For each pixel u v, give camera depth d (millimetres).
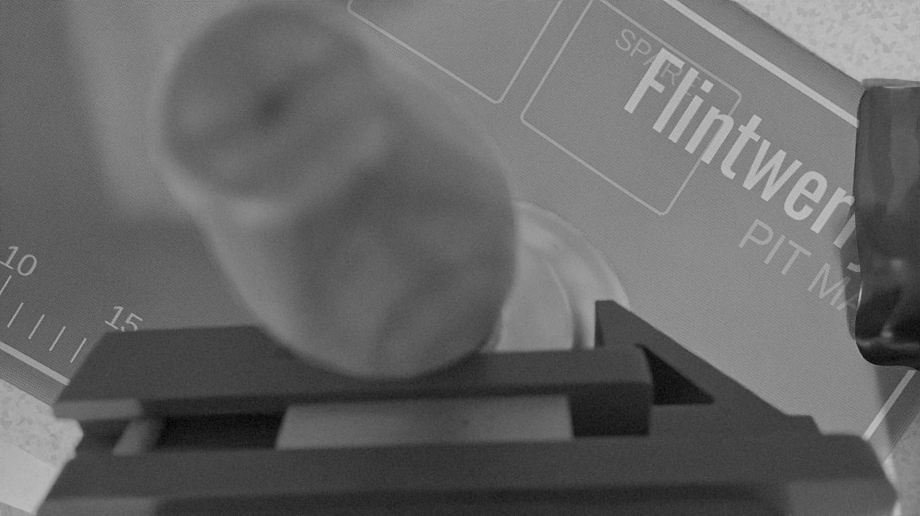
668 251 300
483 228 51
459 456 88
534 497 85
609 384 98
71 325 302
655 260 300
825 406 306
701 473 83
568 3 290
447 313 53
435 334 54
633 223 299
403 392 100
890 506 83
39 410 309
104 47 292
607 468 85
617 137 295
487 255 53
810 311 302
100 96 294
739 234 299
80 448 109
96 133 295
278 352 110
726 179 297
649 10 290
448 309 52
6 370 304
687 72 293
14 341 303
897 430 307
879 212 295
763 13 293
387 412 99
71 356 304
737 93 293
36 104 294
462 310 54
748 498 84
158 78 293
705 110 294
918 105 292
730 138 295
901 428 307
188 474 90
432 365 64
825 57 295
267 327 55
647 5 290
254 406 102
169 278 301
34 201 298
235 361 107
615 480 84
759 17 293
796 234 299
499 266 57
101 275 300
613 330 146
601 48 292
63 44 292
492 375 100
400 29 291
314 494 86
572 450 88
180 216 298
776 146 296
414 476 86
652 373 142
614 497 84
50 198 297
